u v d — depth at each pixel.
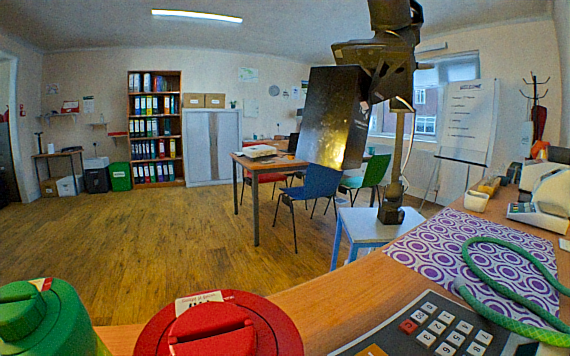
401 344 0.146
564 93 0.769
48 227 1.377
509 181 0.750
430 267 0.298
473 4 1.260
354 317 0.222
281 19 2.379
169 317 0.087
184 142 3.010
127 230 1.672
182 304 0.098
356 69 0.162
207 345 0.064
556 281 0.129
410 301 0.232
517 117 1.384
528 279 0.181
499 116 1.583
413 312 0.187
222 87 3.581
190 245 1.578
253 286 1.164
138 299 0.913
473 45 1.702
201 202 2.563
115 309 0.790
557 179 0.328
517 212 0.382
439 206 2.302
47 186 2.195
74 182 2.313
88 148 2.671
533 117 1.087
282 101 4.172
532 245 0.259
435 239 0.387
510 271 0.219
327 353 0.172
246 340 0.069
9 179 1.605
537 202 0.396
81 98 2.479
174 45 3.015
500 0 1.007
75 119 2.478
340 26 2.472
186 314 0.079
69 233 1.391
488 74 1.620
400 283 0.275
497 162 1.648
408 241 0.397
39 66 1.925
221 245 1.621
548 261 0.191
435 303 0.190
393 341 0.153
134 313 0.806
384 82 0.171
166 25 2.289
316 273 1.292
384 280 0.288
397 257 0.345
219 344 0.065
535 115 1.064
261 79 3.887
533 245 0.258
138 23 2.075
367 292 0.267
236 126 3.368
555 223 0.262
